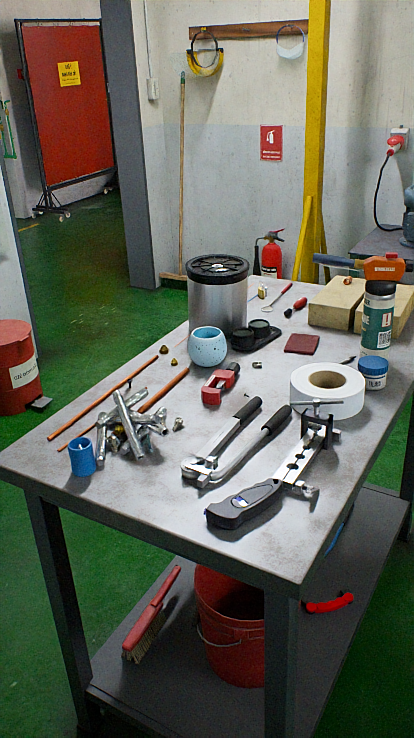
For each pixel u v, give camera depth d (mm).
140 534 1034
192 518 1016
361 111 3418
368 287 1376
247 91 3698
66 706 1645
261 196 3949
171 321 3870
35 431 1270
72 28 6061
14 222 3150
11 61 5866
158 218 4255
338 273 3908
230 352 1546
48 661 1768
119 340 3659
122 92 3818
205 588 1543
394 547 2092
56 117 6115
